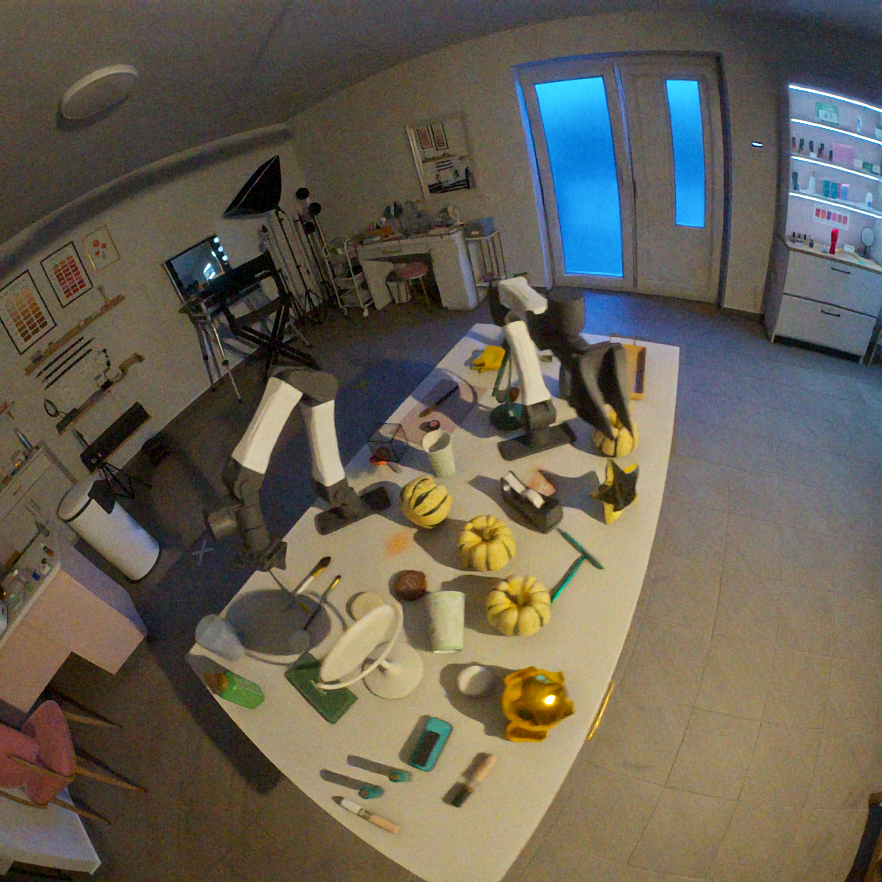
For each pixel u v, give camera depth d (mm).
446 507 838
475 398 1210
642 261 2892
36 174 1089
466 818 396
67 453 2435
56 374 2248
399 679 609
